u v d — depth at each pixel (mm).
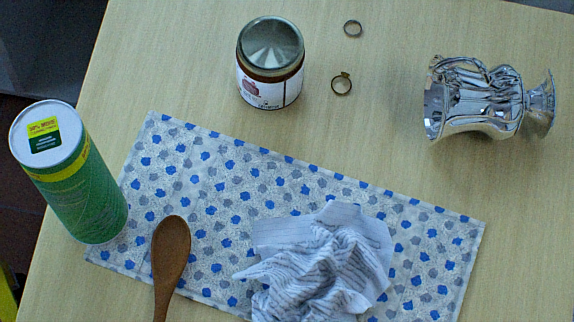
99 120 1124
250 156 1107
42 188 948
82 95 1135
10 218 1878
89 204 984
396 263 1065
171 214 1079
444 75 1047
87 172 947
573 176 1114
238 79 1107
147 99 1135
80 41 1928
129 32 1168
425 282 1058
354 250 1050
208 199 1086
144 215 1077
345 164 1112
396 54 1166
